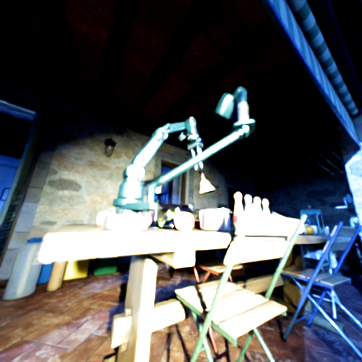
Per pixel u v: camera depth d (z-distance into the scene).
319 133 2.772
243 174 5.713
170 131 0.692
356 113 1.875
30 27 1.794
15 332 1.139
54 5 1.439
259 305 0.664
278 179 5.370
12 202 1.803
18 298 1.606
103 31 1.680
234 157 4.908
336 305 1.790
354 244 3.736
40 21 1.707
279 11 0.815
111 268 2.398
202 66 1.883
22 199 2.273
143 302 0.635
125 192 0.513
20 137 6.275
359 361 1.044
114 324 0.643
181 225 0.581
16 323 1.233
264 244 0.598
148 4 1.388
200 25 1.384
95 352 0.978
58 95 2.689
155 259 0.694
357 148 1.837
